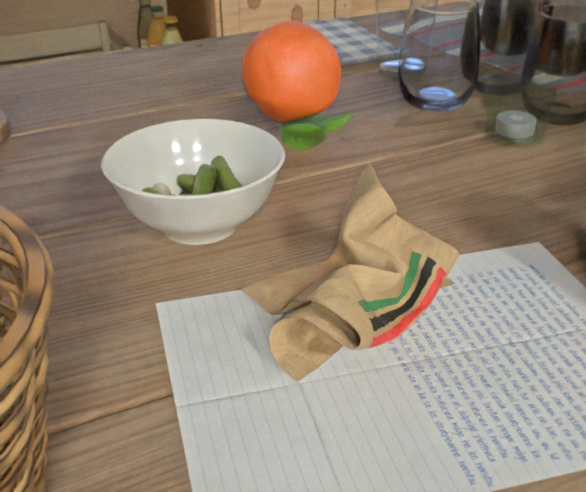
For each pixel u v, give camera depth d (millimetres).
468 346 495
